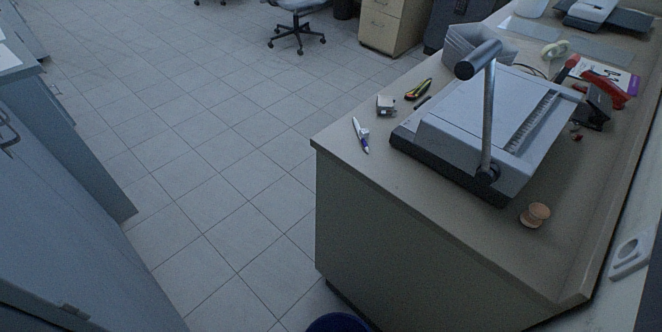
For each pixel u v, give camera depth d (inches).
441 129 25.20
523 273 21.72
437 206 25.58
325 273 51.76
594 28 47.74
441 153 26.40
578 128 32.02
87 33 122.19
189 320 51.08
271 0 143.07
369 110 34.26
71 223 26.40
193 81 99.71
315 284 55.53
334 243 41.82
